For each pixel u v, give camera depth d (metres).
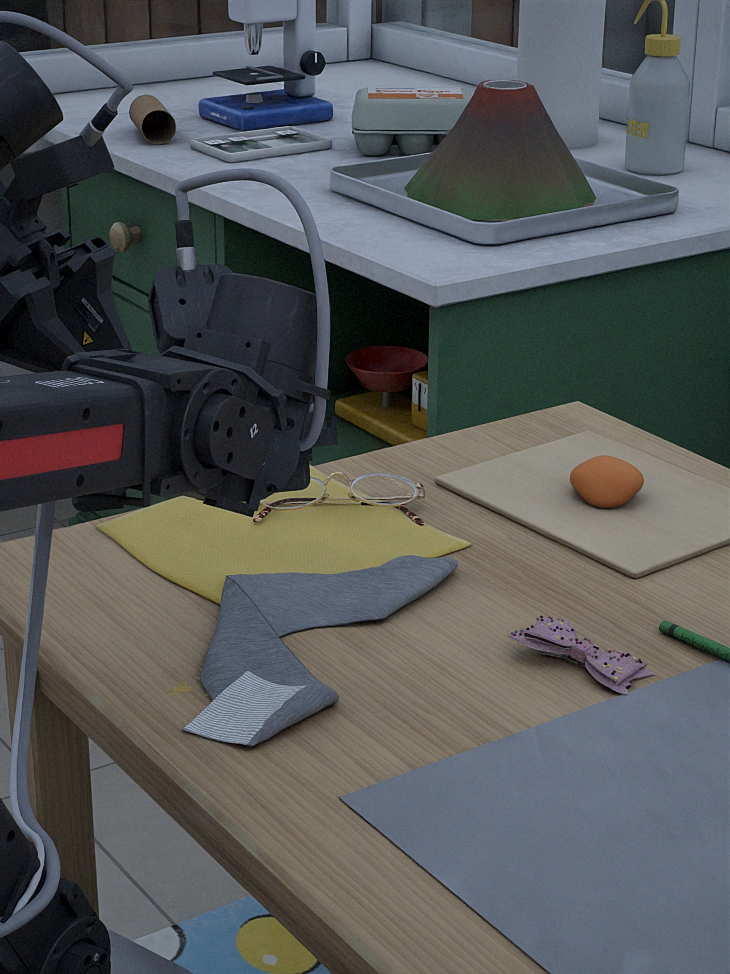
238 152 2.199
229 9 2.372
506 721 1.099
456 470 1.448
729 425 2.063
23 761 0.906
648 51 2.202
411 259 1.815
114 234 2.261
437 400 1.806
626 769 1.047
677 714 1.105
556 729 1.088
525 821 0.997
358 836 0.985
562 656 1.168
